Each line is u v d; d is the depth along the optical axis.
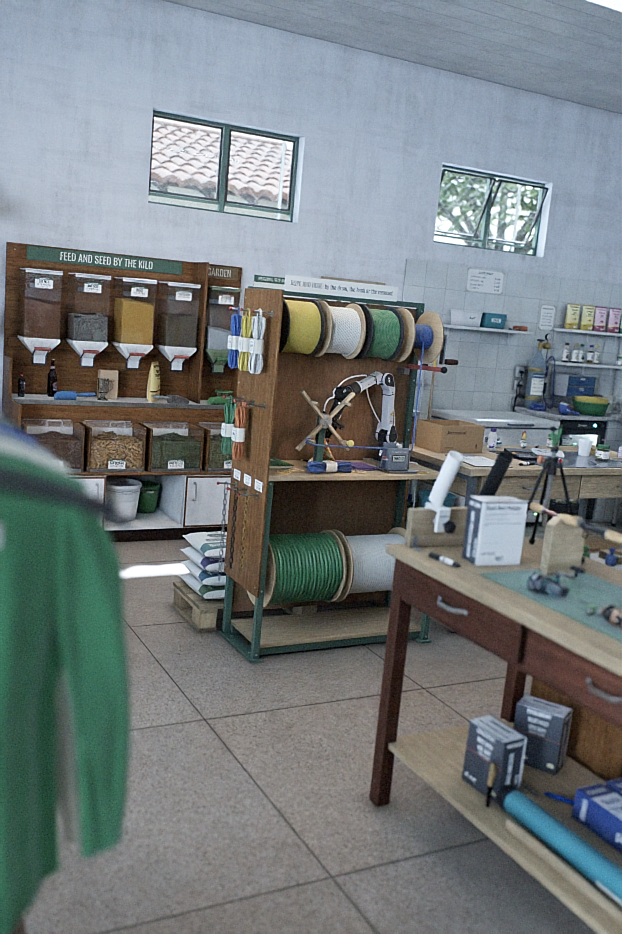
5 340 5.624
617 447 7.455
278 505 4.269
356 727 3.412
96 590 1.170
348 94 6.386
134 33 5.646
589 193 7.555
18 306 5.619
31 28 5.373
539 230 7.499
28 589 1.082
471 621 2.410
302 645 4.092
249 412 3.942
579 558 2.607
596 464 4.785
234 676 3.779
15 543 1.052
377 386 4.390
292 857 2.569
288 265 6.435
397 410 4.471
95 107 5.627
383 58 6.454
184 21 5.770
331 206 6.497
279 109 6.175
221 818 2.732
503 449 5.128
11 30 5.326
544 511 2.623
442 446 4.759
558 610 2.245
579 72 6.445
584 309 7.577
